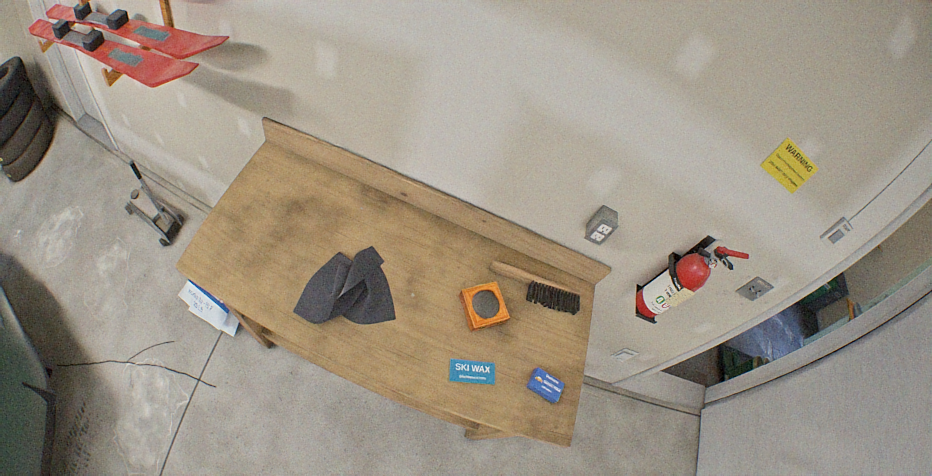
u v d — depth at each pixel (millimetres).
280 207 1062
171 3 798
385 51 817
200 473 1168
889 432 622
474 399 935
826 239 728
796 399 1300
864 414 816
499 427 912
